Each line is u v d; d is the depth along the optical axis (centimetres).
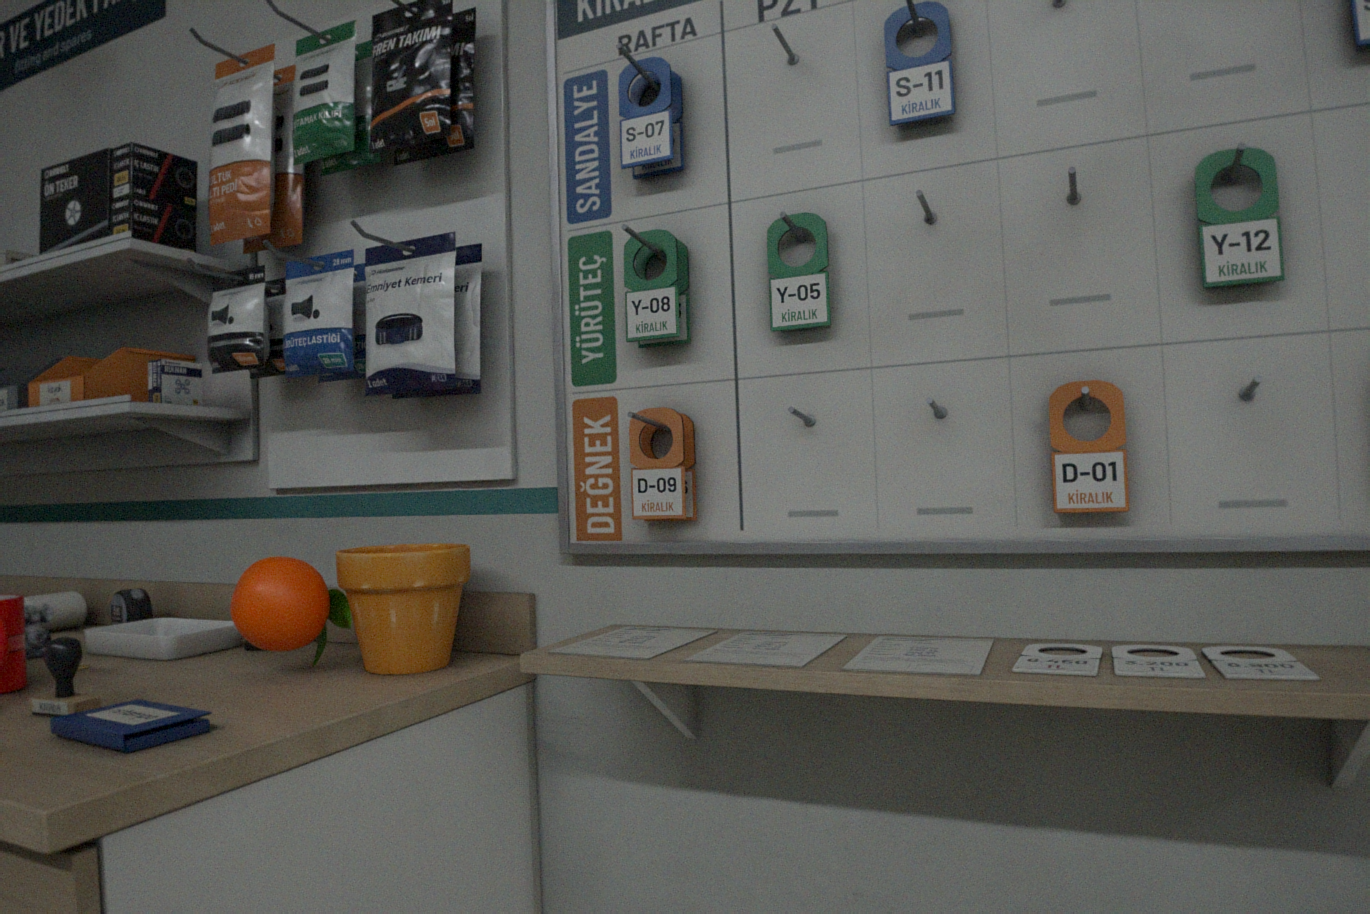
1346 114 69.0
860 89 86.0
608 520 97.1
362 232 92.3
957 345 82.0
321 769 73.7
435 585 92.2
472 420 105.5
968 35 81.8
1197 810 74.6
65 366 120.7
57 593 130.0
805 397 88.0
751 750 91.8
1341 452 69.1
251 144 106.8
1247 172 72.1
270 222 112.1
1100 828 77.8
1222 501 72.7
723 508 91.5
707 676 74.3
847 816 87.5
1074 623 79.1
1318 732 70.9
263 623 89.1
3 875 58.3
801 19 88.6
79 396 111.4
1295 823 71.4
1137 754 76.7
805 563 89.7
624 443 96.4
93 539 138.7
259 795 67.9
